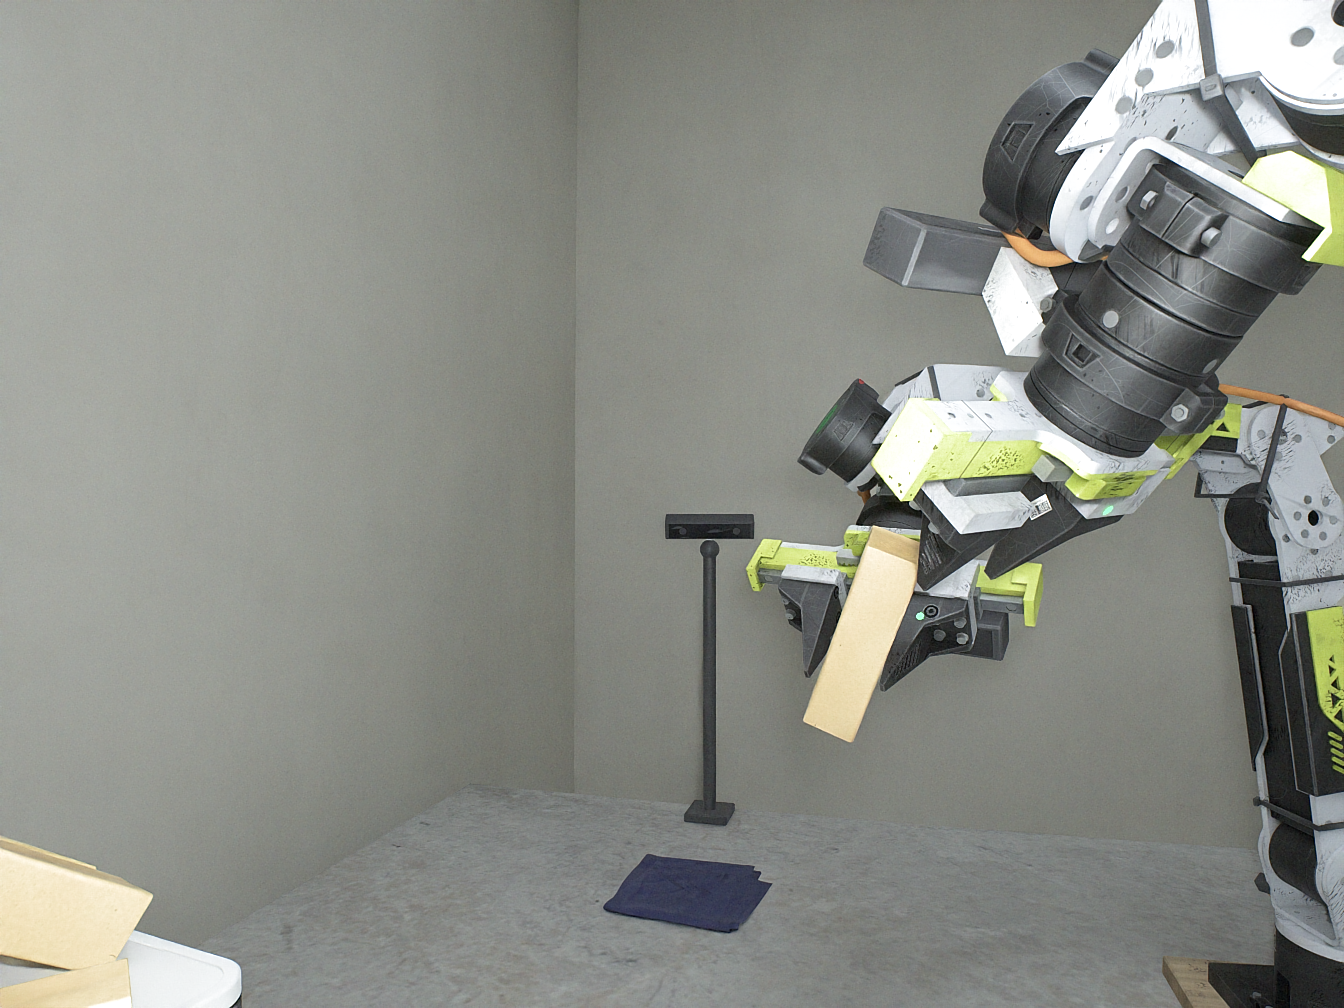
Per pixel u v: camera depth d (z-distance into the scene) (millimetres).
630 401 1889
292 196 1004
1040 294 340
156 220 811
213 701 880
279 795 975
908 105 1745
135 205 787
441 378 1347
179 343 840
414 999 671
